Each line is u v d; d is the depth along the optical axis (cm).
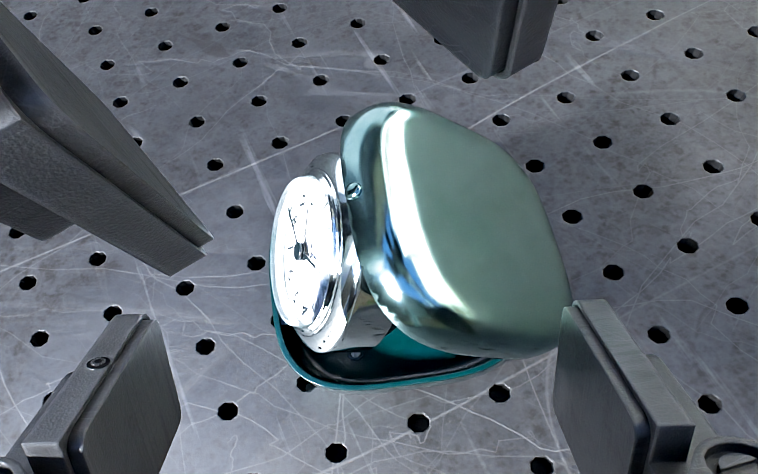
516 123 23.4
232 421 19.5
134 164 6.3
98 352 11.0
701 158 21.9
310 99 25.0
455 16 7.9
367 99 24.7
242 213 23.8
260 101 25.8
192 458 19.1
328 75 25.5
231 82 25.9
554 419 18.5
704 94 23.1
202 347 21.3
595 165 22.2
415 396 19.2
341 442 18.9
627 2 25.5
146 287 22.0
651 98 23.2
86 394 9.9
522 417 18.6
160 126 25.3
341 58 25.9
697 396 18.3
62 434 9.1
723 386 18.4
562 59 24.5
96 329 21.5
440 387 19.3
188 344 20.9
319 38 26.5
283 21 27.2
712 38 24.2
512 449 18.2
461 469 18.1
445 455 18.4
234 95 25.6
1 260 23.2
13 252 23.3
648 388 9.6
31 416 20.3
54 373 20.9
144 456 11.5
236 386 20.0
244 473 18.8
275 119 24.8
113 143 6.0
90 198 5.5
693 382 18.5
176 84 26.6
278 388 19.8
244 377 20.1
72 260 22.9
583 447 11.5
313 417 19.3
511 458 18.1
